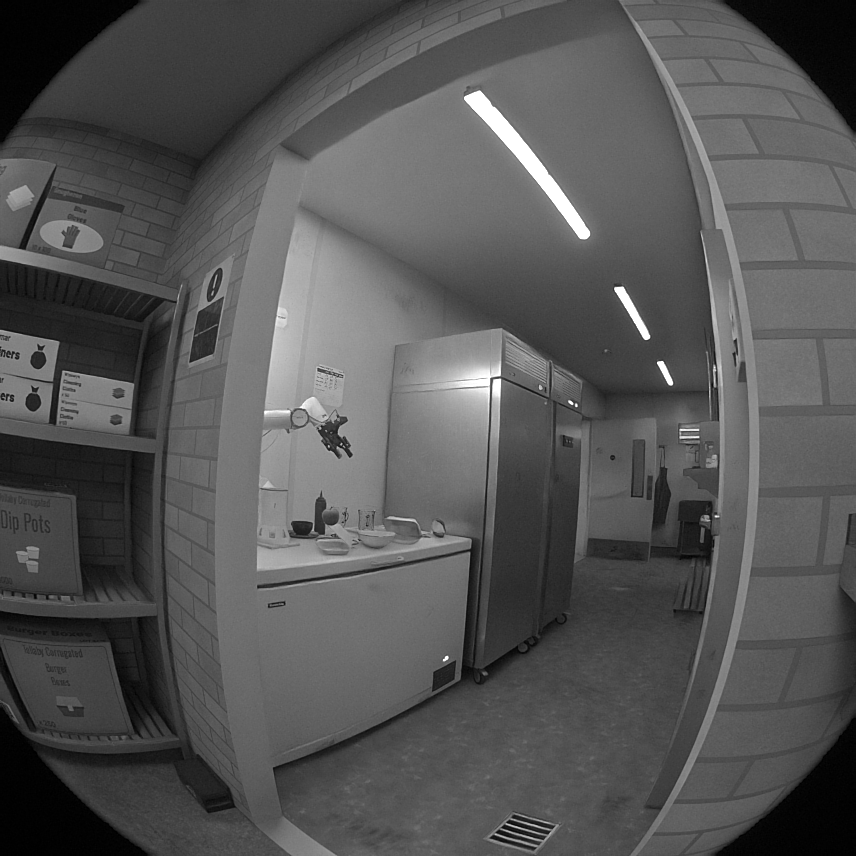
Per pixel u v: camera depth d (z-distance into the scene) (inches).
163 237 59.91
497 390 88.37
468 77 47.22
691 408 237.68
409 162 69.45
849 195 8.80
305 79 40.93
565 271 109.44
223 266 41.92
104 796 20.56
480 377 91.14
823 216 10.28
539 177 67.06
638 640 104.09
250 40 36.15
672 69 14.40
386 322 106.40
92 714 31.51
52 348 33.79
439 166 70.34
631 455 228.49
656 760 46.63
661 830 10.30
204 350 41.38
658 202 70.87
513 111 53.81
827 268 10.51
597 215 80.48
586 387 237.11
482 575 85.13
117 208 38.72
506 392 90.07
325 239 90.16
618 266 101.89
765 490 12.13
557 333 162.14
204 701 37.07
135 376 56.40
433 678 74.74
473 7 24.44
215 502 35.80
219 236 45.02
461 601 82.74
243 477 38.34
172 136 54.05
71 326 47.86
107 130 44.94
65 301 43.67
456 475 91.94
